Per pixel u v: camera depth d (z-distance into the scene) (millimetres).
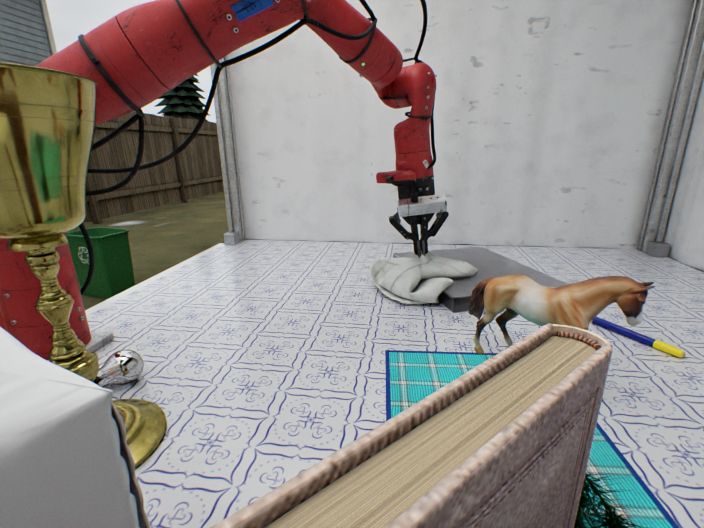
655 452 378
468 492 67
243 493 337
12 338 170
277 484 346
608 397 461
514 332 625
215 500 331
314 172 1184
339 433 407
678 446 385
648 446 386
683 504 323
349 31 565
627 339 599
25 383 121
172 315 701
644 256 1045
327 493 66
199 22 435
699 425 414
